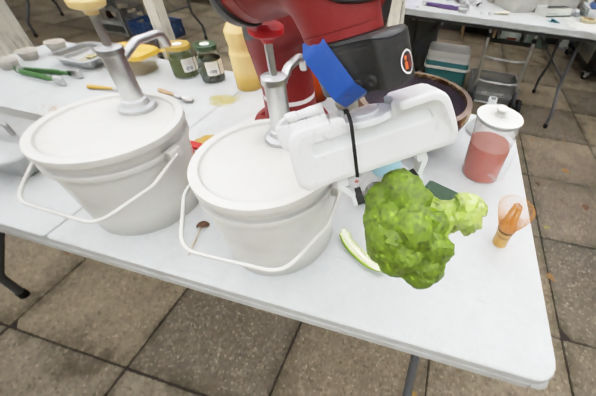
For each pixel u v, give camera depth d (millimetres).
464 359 459
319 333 1154
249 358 1076
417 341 472
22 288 1168
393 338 474
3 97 913
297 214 442
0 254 1081
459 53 2613
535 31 1984
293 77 751
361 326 483
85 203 517
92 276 1263
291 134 333
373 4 283
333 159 348
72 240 565
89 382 995
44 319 1127
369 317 495
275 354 1091
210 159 478
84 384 990
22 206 616
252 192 430
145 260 544
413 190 339
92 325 1123
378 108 349
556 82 3121
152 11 2409
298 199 421
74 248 566
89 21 3585
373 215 357
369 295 523
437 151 852
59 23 3475
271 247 475
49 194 644
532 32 2027
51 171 469
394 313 502
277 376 1045
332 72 296
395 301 518
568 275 1417
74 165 448
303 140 331
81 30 3351
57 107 892
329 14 269
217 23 3843
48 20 3517
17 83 980
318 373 1056
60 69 1073
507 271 576
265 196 426
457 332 486
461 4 2244
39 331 1096
